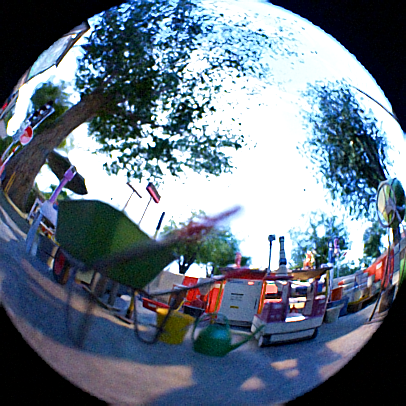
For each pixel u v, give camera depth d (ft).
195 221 0.936
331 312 2.661
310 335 1.611
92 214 1.437
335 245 5.286
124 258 1.023
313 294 2.392
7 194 4.257
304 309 2.502
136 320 1.955
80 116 14.148
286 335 1.925
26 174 7.604
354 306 2.074
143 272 2.022
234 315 5.074
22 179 6.957
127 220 1.600
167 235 0.973
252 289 5.578
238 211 0.877
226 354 1.638
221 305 5.558
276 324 2.214
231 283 6.169
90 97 14.315
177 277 9.716
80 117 14.266
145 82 14.157
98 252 1.413
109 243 1.478
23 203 8.341
